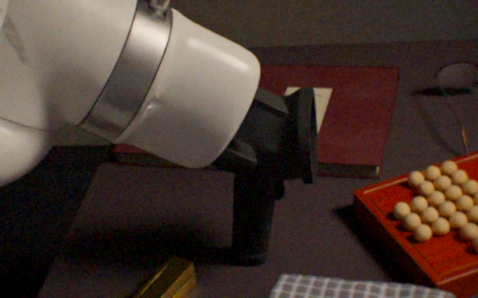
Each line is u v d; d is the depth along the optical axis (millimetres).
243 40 2535
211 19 2516
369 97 1055
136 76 430
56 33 417
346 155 959
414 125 1026
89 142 2801
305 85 1099
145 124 455
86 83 427
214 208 941
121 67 427
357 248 857
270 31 2505
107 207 968
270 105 475
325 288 718
